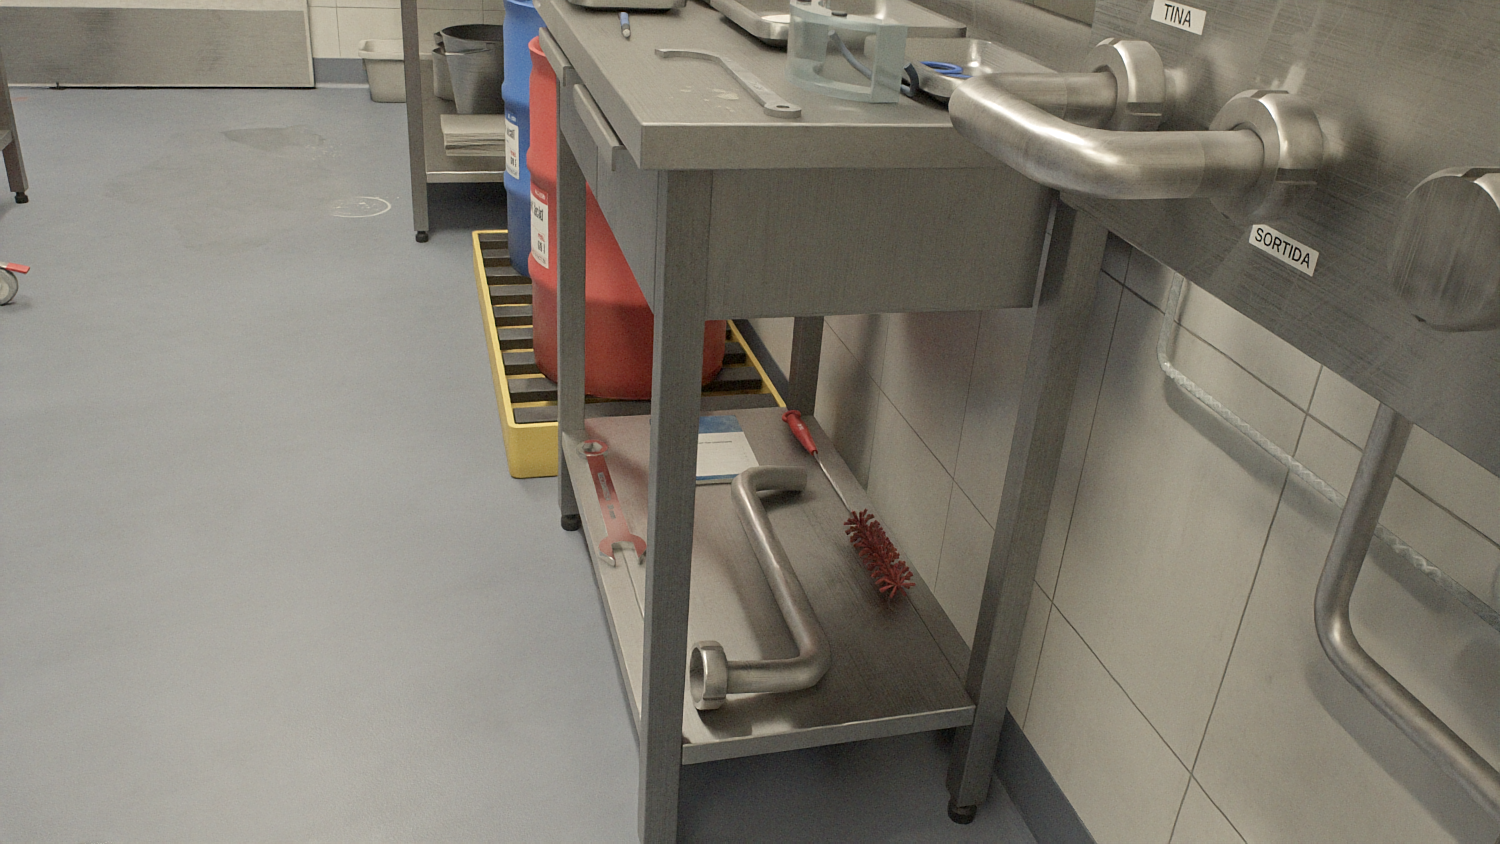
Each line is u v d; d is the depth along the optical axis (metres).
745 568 1.639
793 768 1.582
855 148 1.015
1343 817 0.963
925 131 1.024
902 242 1.147
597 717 1.645
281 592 1.846
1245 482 1.059
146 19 4.545
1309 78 0.700
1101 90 0.810
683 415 1.127
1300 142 0.658
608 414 2.215
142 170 3.721
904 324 1.789
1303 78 0.705
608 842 1.448
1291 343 0.730
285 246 3.200
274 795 1.477
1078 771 1.371
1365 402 0.916
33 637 1.709
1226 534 1.089
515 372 2.390
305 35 4.719
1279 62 0.723
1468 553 0.830
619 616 1.524
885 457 1.897
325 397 2.436
